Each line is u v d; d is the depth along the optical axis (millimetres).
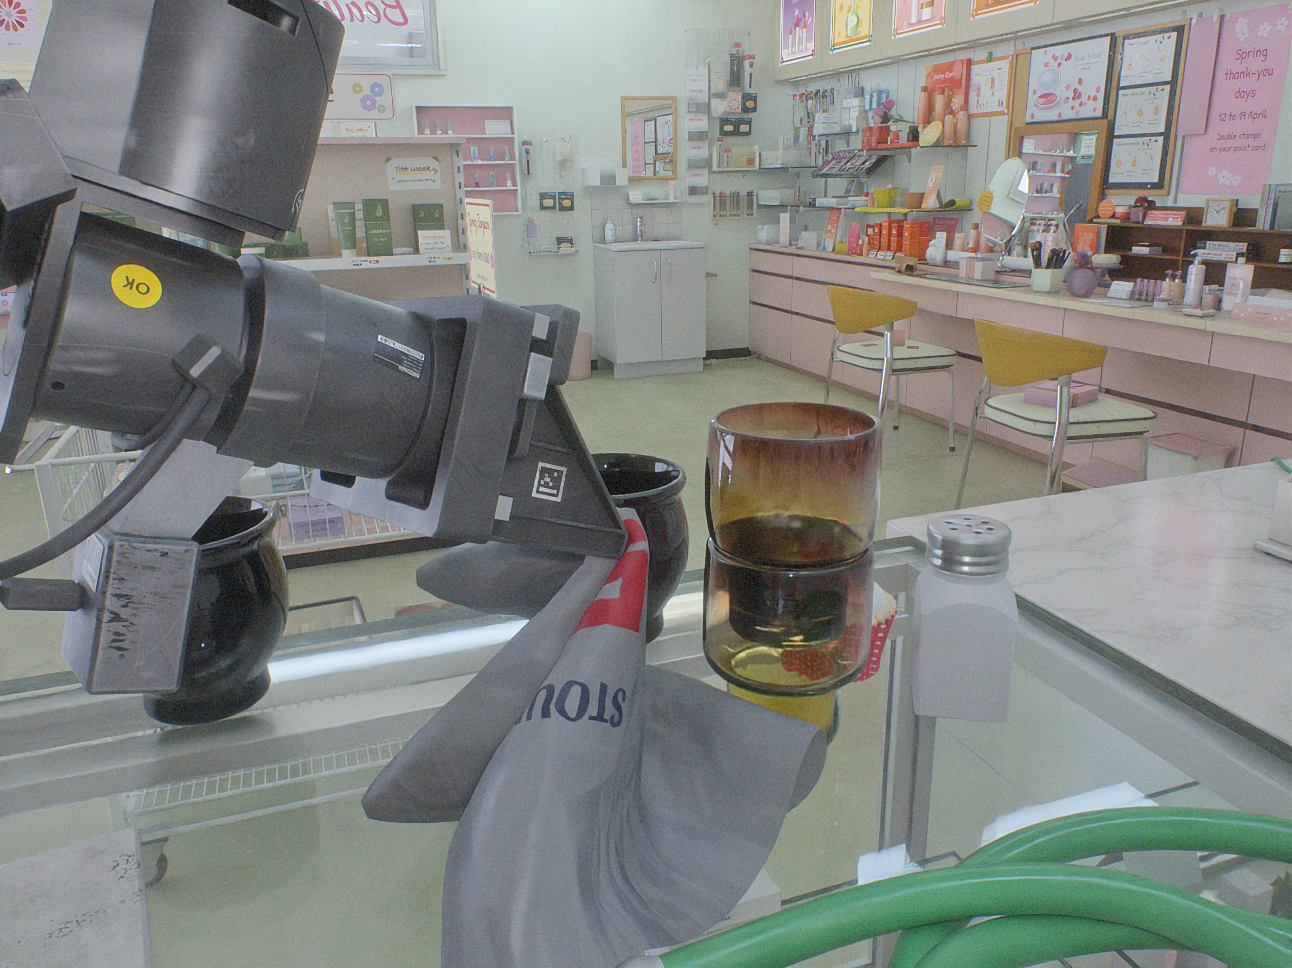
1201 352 3048
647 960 310
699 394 5521
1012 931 322
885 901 324
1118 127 3921
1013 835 375
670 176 6103
